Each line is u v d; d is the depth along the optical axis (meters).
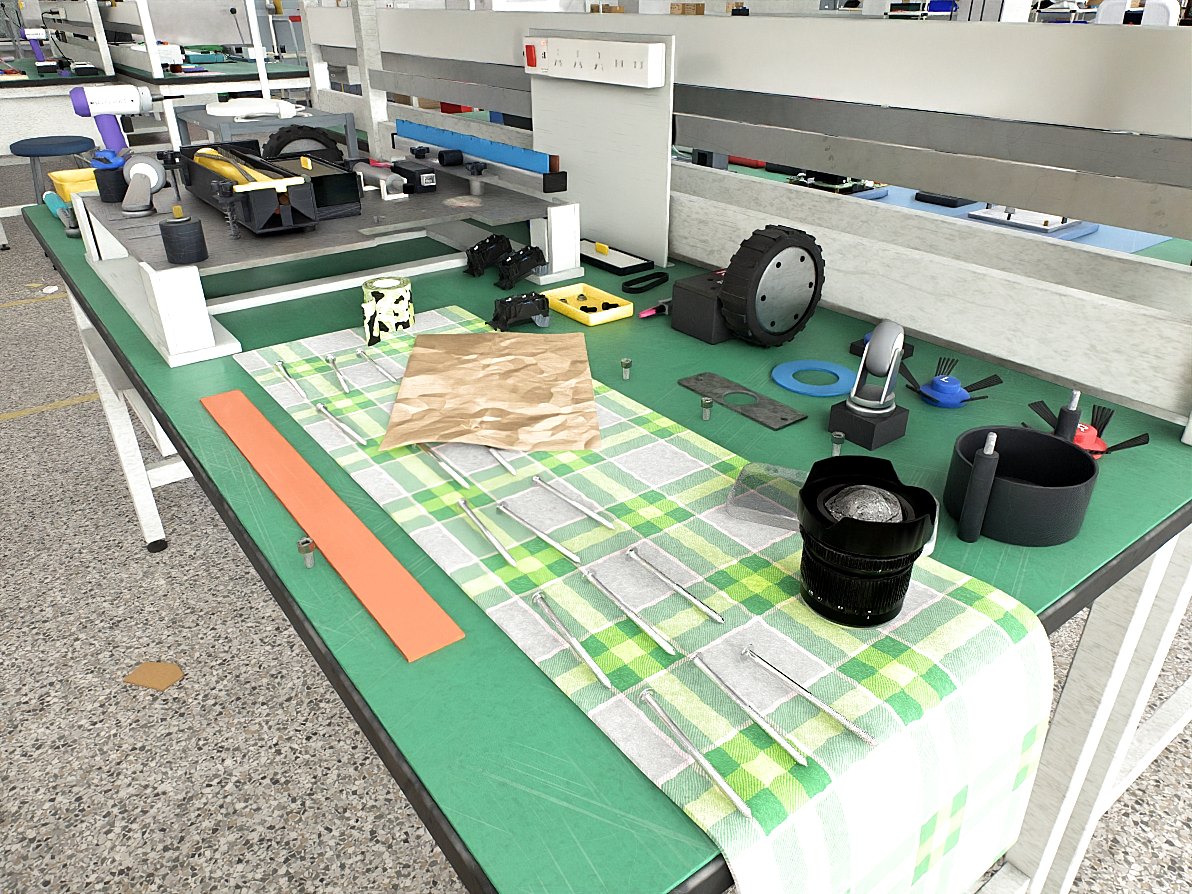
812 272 0.938
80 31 4.483
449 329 0.998
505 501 0.659
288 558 0.600
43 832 1.297
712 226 1.150
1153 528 0.633
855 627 0.515
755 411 0.801
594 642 0.515
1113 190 0.736
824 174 1.527
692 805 0.410
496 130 1.684
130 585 1.840
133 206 1.105
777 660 0.501
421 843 1.279
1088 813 1.065
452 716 0.468
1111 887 1.212
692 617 0.536
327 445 0.742
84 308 1.136
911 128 1.003
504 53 1.585
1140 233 1.311
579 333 0.989
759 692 0.478
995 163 0.812
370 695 0.482
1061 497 0.588
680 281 0.974
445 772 0.434
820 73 1.051
